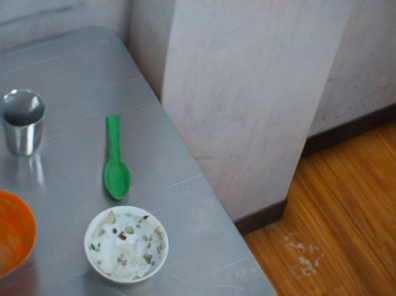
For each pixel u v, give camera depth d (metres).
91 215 1.180
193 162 1.271
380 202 2.242
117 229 1.146
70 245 1.143
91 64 1.373
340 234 2.153
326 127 2.260
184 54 1.433
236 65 1.542
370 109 2.324
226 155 1.770
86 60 1.377
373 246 2.143
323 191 2.237
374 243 2.150
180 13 1.346
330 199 2.223
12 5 1.338
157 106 1.334
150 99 1.342
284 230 2.135
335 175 2.280
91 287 1.106
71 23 1.444
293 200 2.202
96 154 1.253
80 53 1.386
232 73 1.554
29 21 1.386
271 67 1.610
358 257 2.114
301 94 1.749
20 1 1.341
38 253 1.127
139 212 1.138
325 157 2.318
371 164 2.327
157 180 1.239
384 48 2.107
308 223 2.161
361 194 2.251
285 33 1.549
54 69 1.353
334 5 1.566
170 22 1.359
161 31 1.405
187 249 1.168
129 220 1.144
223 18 1.416
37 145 1.230
